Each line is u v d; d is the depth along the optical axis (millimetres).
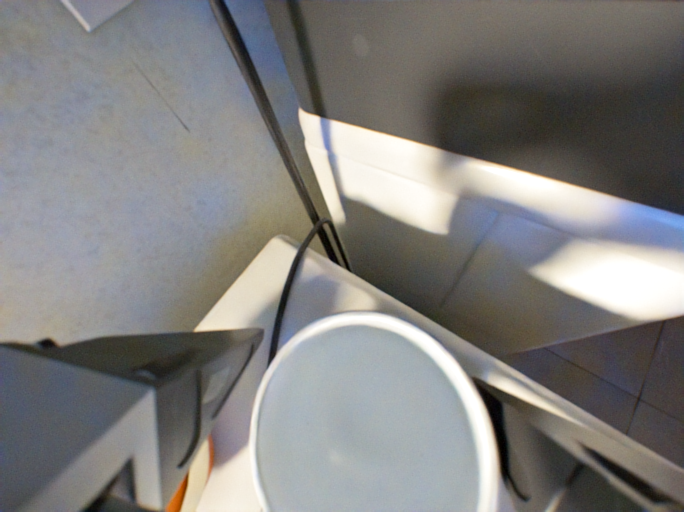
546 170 129
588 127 105
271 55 239
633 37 79
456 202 187
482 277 248
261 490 83
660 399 710
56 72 144
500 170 148
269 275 210
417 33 115
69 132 160
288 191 348
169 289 272
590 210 133
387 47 128
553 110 107
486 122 128
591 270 162
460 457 104
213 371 68
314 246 477
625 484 52
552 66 97
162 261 251
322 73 167
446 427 119
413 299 438
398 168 196
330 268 200
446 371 109
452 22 104
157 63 177
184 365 65
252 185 295
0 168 145
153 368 54
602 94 94
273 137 170
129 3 151
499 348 375
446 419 120
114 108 171
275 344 177
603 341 799
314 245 476
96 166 178
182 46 184
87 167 174
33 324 192
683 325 768
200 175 240
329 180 279
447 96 130
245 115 247
